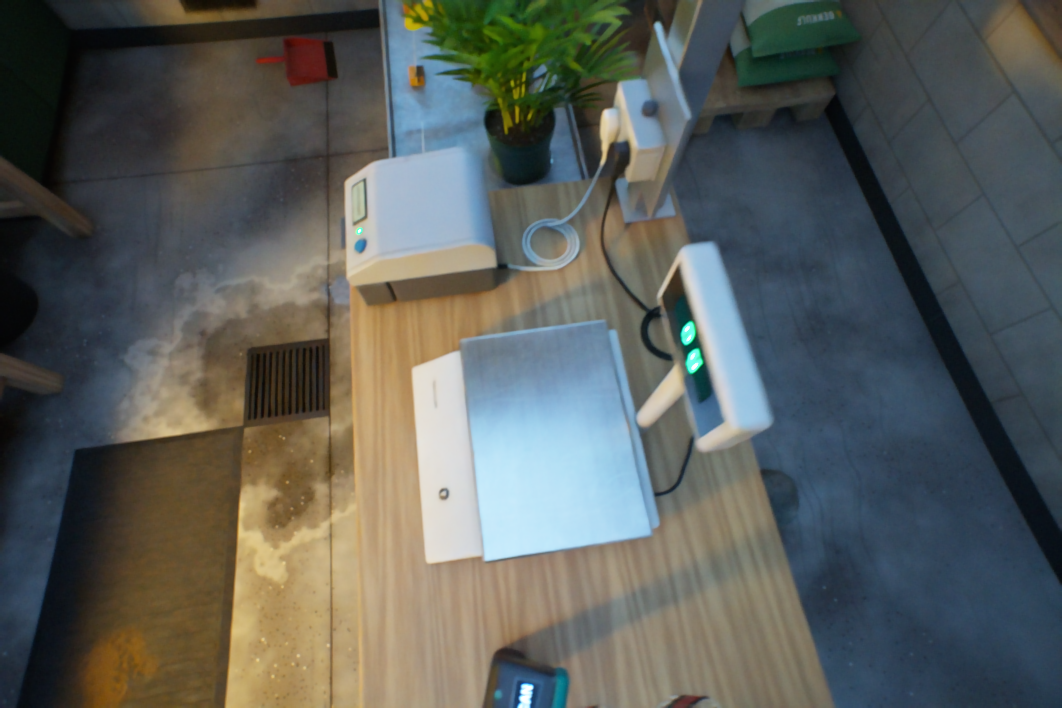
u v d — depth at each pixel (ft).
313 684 4.961
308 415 5.925
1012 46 5.050
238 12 7.750
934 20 5.769
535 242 3.201
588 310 3.031
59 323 6.347
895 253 6.625
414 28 4.131
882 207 6.737
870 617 5.168
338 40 8.122
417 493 2.653
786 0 6.483
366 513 2.617
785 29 6.455
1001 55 5.147
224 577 5.271
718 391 1.451
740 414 1.394
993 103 5.254
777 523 4.160
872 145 6.780
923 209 6.147
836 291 6.497
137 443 5.790
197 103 7.642
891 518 5.507
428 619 2.441
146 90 7.725
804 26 6.470
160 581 5.262
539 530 2.262
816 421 5.889
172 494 5.565
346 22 8.085
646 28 8.214
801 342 6.245
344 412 5.935
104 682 4.955
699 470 2.693
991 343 5.560
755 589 2.487
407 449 2.736
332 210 6.953
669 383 1.917
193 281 6.560
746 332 6.294
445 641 2.408
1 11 6.615
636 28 8.214
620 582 2.499
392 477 2.683
